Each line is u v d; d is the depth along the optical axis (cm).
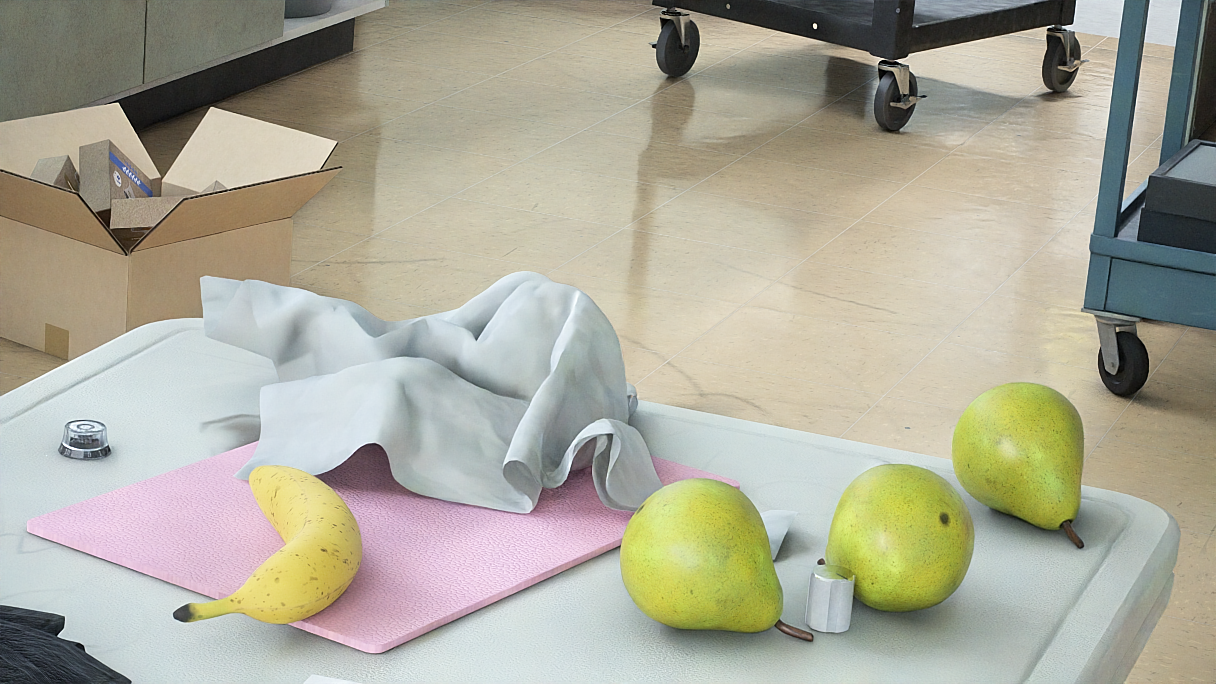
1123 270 431.8
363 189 511.8
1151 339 465.8
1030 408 158.2
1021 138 590.6
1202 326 429.7
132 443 160.7
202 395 169.1
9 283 416.5
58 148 428.8
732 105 597.0
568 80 606.1
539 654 138.5
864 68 641.6
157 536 147.1
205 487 154.1
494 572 146.3
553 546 150.3
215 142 439.1
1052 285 490.6
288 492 145.9
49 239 410.2
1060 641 145.2
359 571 145.0
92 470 156.4
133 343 177.0
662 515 139.8
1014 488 158.3
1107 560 156.7
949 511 144.5
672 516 139.6
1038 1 622.4
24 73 480.6
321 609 138.5
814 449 169.1
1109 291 433.2
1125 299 432.7
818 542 155.2
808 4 598.2
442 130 556.8
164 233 402.1
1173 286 429.8
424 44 627.3
